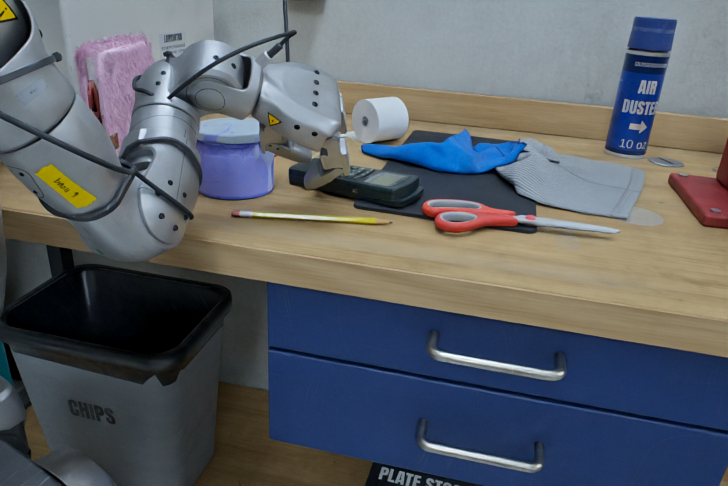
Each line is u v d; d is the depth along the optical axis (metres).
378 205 0.682
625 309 0.508
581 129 1.073
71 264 1.446
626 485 0.594
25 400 1.564
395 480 1.136
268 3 1.144
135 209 0.441
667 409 0.551
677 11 0.990
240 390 1.465
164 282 1.182
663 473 0.579
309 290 0.592
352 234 0.611
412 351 0.591
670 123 1.034
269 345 0.631
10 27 0.347
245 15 1.163
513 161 0.834
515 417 0.593
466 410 0.604
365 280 0.556
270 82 0.544
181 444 1.078
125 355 0.941
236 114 0.544
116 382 0.995
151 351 1.246
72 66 0.738
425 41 1.104
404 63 1.128
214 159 0.663
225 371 1.533
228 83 0.519
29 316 1.090
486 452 0.619
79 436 1.090
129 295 1.212
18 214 0.624
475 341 0.570
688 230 0.676
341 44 1.142
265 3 1.145
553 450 0.598
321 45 1.152
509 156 0.830
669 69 1.027
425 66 1.121
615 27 1.021
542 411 0.583
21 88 0.349
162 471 1.082
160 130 0.491
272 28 1.161
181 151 0.496
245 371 1.517
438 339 0.579
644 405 0.555
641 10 1.002
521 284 0.528
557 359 0.544
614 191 0.785
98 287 1.224
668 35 0.887
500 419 0.598
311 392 0.642
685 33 1.000
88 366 0.987
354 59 1.147
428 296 0.547
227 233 0.595
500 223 0.638
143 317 1.222
